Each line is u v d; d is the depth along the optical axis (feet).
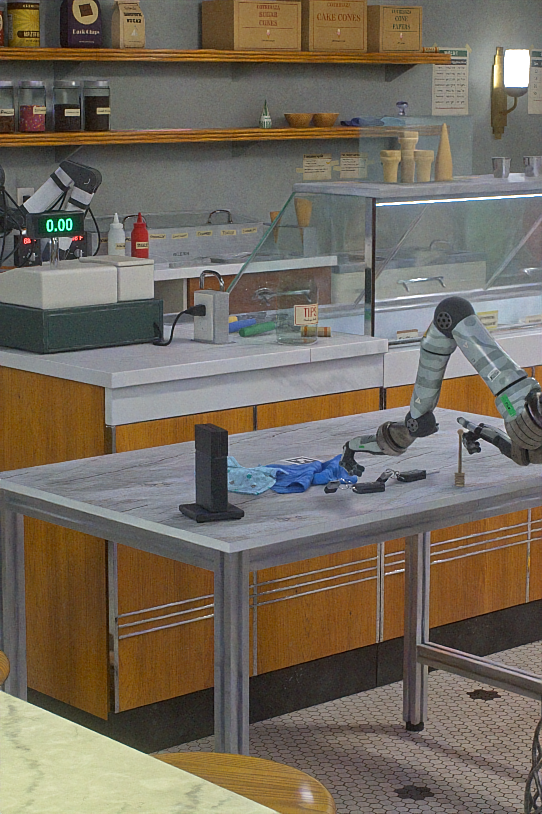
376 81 24.868
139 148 22.455
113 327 14.990
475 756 14.503
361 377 15.467
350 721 15.286
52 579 14.662
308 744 14.756
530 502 12.131
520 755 14.527
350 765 14.307
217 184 23.317
